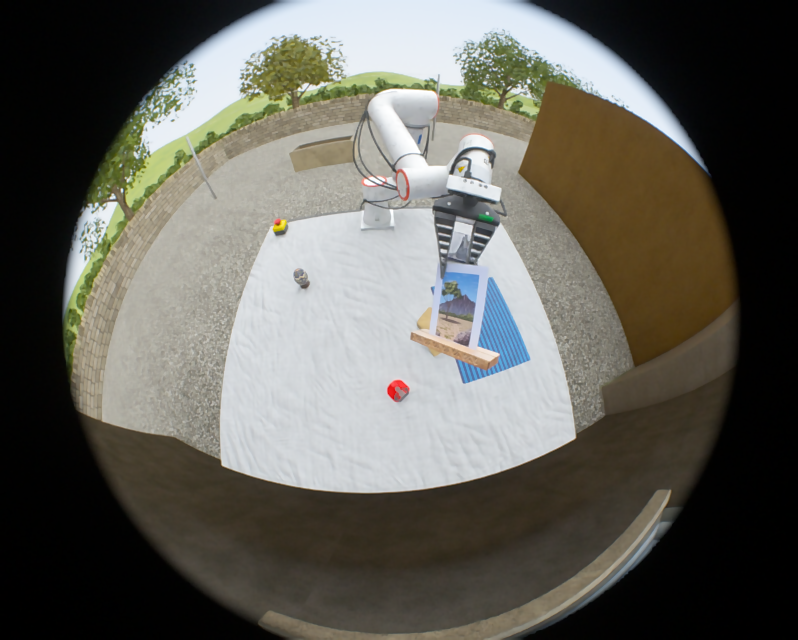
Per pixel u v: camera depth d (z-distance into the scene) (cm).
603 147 116.5
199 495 36.5
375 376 61.7
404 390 57.3
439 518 60.6
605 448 63.7
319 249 86.4
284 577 15.2
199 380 131.7
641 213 104.0
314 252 85.6
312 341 66.3
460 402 58.3
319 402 57.1
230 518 33.6
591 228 206.0
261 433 50.3
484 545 34.4
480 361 28.5
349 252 85.4
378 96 36.2
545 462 91.1
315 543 38.2
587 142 140.4
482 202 30.7
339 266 81.6
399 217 97.7
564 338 163.4
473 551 32.6
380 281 78.2
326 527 51.7
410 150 36.8
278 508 58.7
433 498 83.8
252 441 48.4
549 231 244.6
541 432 52.3
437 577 22.9
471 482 97.8
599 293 194.6
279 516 51.4
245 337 65.6
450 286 34.4
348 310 72.1
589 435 98.8
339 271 80.3
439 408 57.5
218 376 136.6
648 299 121.9
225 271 194.7
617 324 172.9
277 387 58.1
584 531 18.1
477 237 31.9
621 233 150.0
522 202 278.2
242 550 18.9
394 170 41.8
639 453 33.6
